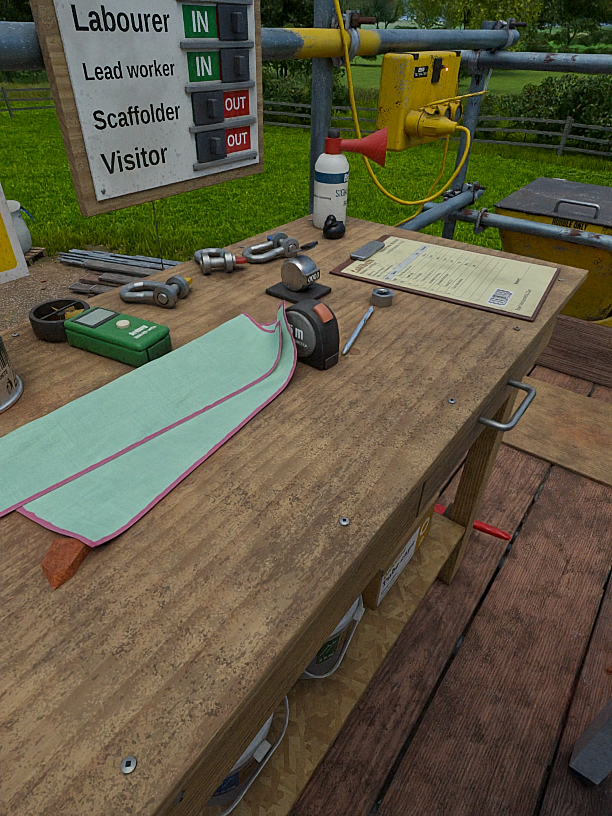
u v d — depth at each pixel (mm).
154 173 807
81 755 280
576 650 1161
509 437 1742
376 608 990
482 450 1031
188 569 375
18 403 534
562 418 1833
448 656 1144
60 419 491
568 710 1078
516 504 1513
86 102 685
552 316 727
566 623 1213
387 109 1249
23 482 438
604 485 1584
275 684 394
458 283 796
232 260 817
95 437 487
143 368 562
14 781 271
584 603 1256
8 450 458
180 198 12971
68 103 671
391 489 444
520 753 995
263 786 758
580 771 950
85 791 267
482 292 770
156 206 12490
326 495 437
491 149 18583
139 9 696
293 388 566
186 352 596
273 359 596
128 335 586
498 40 1678
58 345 631
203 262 800
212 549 390
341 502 431
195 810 355
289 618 346
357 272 826
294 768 777
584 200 2073
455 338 664
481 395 561
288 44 961
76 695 305
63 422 490
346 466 466
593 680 1109
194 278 806
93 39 664
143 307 720
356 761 978
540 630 1197
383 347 642
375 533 406
